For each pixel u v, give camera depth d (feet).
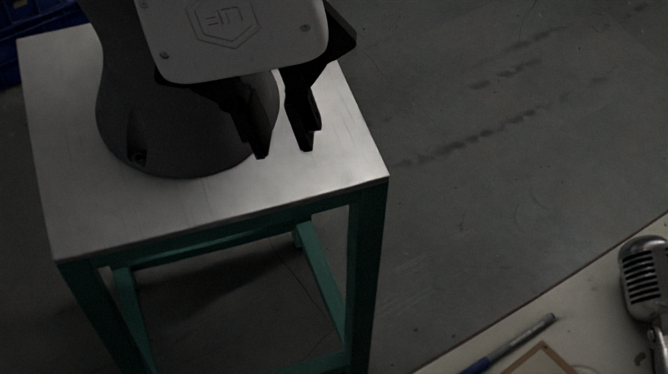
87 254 3.382
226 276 6.252
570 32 8.140
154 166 3.614
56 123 3.783
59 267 3.383
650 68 7.908
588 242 6.659
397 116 7.362
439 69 7.736
